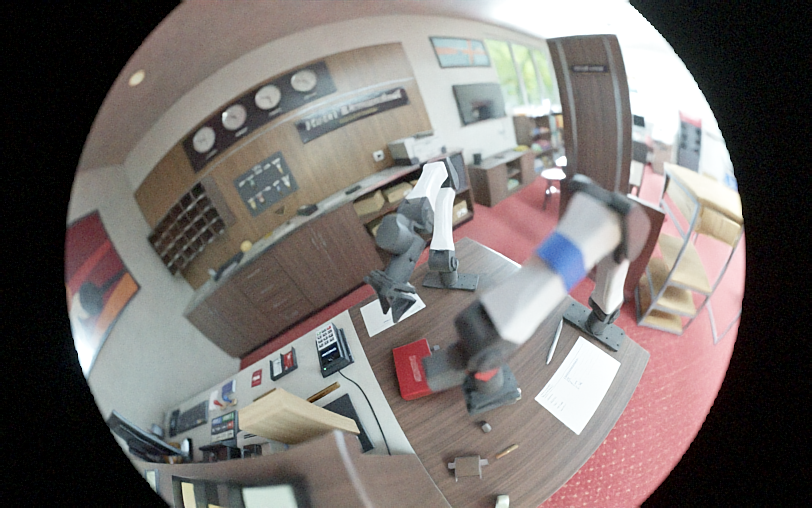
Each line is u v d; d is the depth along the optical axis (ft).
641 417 1.077
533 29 4.724
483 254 2.487
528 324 0.642
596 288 0.928
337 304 6.554
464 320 0.796
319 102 4.699
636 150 3.452
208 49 1.432
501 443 0.914
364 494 0.314
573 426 0.757
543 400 1.025
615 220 0.418
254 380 1.913
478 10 3.683
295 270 5.351
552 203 6.953
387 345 1.923
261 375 1.973
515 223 6.781
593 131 2.156
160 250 3.371
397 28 4.184
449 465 0.874
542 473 0.604
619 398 0.683
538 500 0.445
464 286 2.150
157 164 2.632
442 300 2.152
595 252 0.512
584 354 1.113
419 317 2.077
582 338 1.217
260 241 5.510
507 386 0.928
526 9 2.911
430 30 4.565
